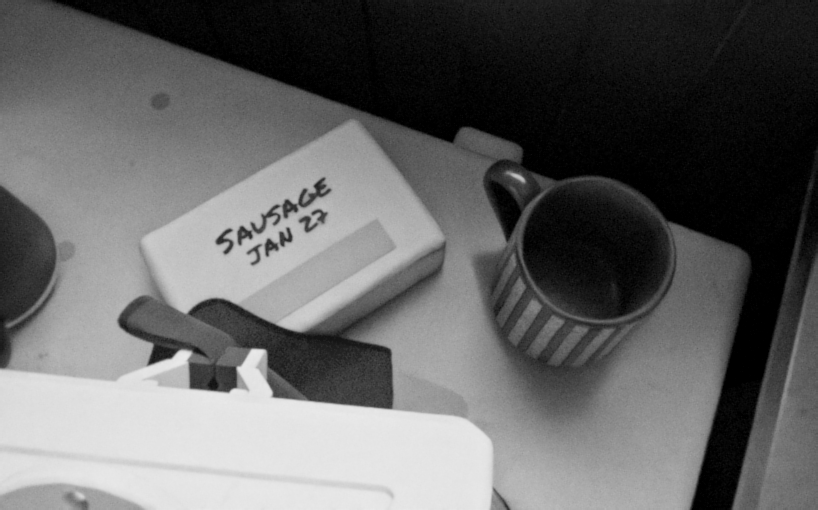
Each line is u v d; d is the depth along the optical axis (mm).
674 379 389
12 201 361
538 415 382
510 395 386
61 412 196
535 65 537
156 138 440
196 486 176
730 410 751
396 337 397
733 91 477
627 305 381
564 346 345
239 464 182
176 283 357
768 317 782
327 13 582
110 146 438
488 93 596
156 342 257
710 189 596
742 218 618
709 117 512
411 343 396
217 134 441
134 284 407
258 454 187
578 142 611
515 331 369
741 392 751
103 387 209
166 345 258
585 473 372
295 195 375
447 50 563
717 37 438
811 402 336
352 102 706
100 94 451
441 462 190
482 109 623
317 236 367
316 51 644
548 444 377
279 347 348
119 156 435
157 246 364
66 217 421
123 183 429
